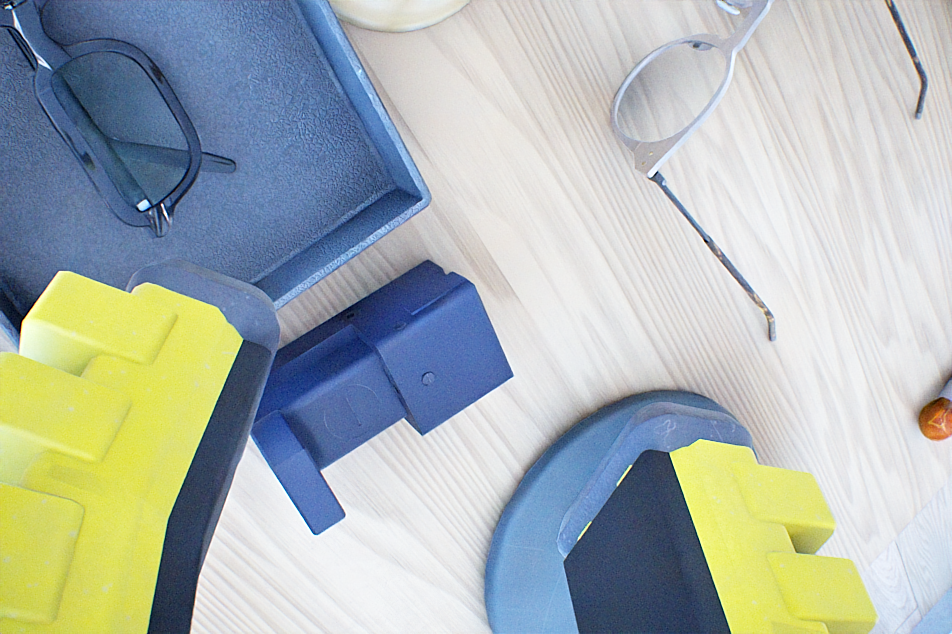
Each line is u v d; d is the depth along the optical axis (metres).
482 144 0.336
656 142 0.329
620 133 0.342
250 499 0.335
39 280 0.275
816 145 0.412
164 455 0.065
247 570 0.343
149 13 0.267
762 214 0.409
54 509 0.057
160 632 0.056
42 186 0.268
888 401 0.494
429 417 0.315
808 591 0.078
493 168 0.341
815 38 0.394
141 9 0.266
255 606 0.349
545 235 0.360
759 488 0.087
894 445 0.509
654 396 0.398
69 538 0.056
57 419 0.062
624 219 0.375
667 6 0.355
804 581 0.079
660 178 0.328
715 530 0.082
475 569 0.393
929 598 2.043
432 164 0.330
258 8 0.282
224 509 0.332
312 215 0.311
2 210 0.264
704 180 0.388
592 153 0.359
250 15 0.282
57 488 0.059
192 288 0.078
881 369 0.482
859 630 0.079
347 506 0.355
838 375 0.466
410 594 0.382
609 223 0.372
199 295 0.078
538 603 0.396
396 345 0.302
